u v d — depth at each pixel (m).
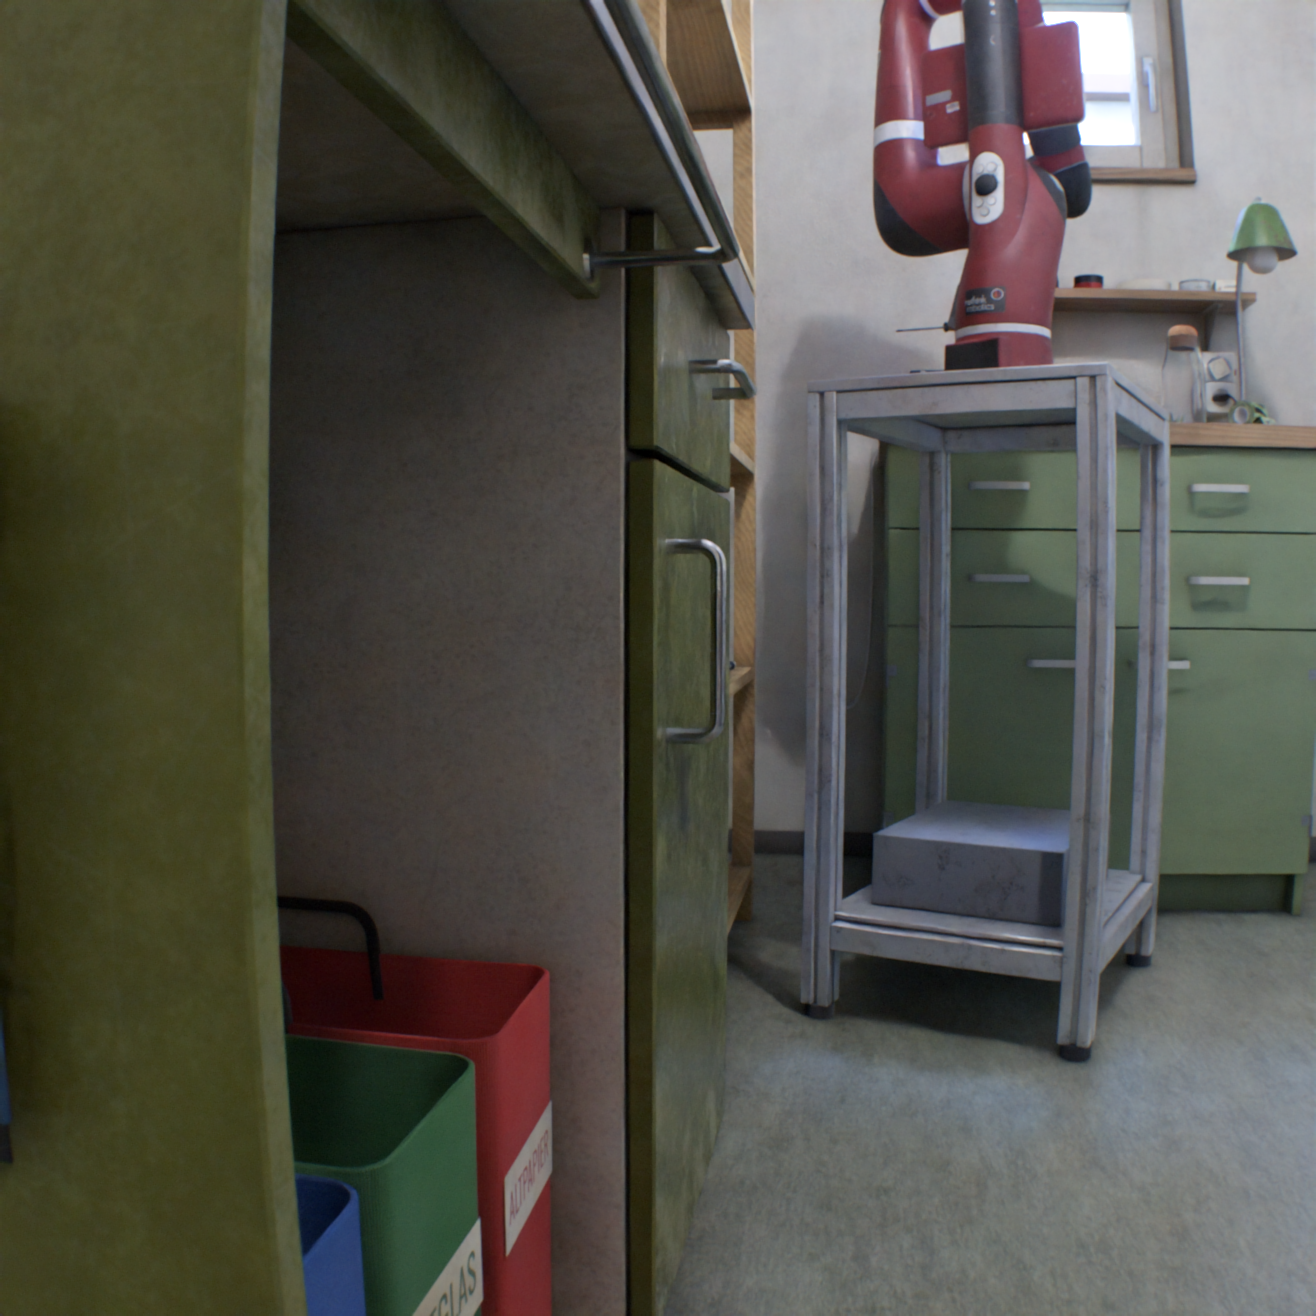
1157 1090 1.361
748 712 2.135
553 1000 0.766
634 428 0.741
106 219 0.290
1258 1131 1.228
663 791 0.776
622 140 0.616
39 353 0.295
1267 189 2.441
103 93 0.289
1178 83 2.543
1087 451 1.432
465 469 0.758
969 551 2.131
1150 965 1.838
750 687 2.133
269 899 0.303
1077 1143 1.236
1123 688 2.097
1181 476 2.061
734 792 2.147
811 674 1.637
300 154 0.623
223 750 0.291
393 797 0.777
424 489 0.763
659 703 0.758
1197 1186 1.118
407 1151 0.503
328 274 0.767
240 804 0.291
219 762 0.292
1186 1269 0.967
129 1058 0.301
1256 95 2.431
